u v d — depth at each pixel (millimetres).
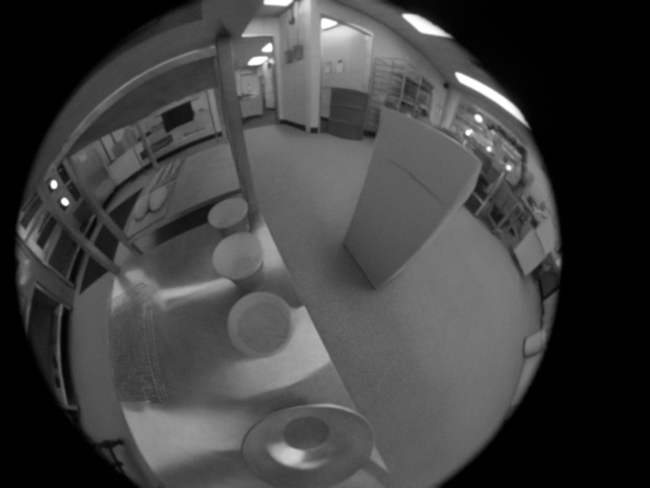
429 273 664
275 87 1832
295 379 304
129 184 1777
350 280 675
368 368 464
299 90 1558
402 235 411
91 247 298
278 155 1437
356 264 718
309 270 710
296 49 829
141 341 297
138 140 1267
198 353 332
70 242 795
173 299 416
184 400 248
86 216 1113
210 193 717
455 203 203
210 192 723
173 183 838
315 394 280
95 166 939
